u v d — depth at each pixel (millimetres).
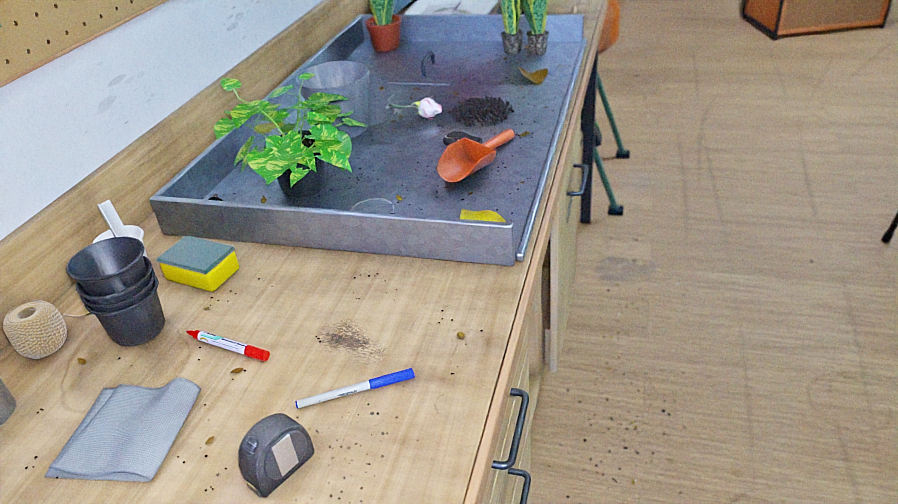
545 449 1815
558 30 1706
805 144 3023
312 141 1201
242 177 1269
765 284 2283
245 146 1199
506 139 1280
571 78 1500
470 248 989
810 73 3633
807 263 2354
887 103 3280
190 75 1308
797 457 1734
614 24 2448
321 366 855
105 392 841
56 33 974
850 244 2421
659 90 3610
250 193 1217
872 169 2812
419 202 1147
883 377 1922
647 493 1685
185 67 1292
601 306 2259
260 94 1501
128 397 828
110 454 758
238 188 1236
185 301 985
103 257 903
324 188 1211
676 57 3963
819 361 1989
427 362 846
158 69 1221
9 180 950
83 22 1022
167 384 824
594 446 1810
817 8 3986
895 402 1848
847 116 3205
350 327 909
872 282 2249
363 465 729
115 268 916
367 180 1222
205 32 1341
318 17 1732
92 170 1093
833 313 2145
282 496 706
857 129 3096
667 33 4297
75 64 1043
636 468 1745
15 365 902
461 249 994
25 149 971
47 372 886
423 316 917
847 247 2408
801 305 2186
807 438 1777
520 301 928
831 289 2237
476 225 962
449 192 1165
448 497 689
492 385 807
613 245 2528
